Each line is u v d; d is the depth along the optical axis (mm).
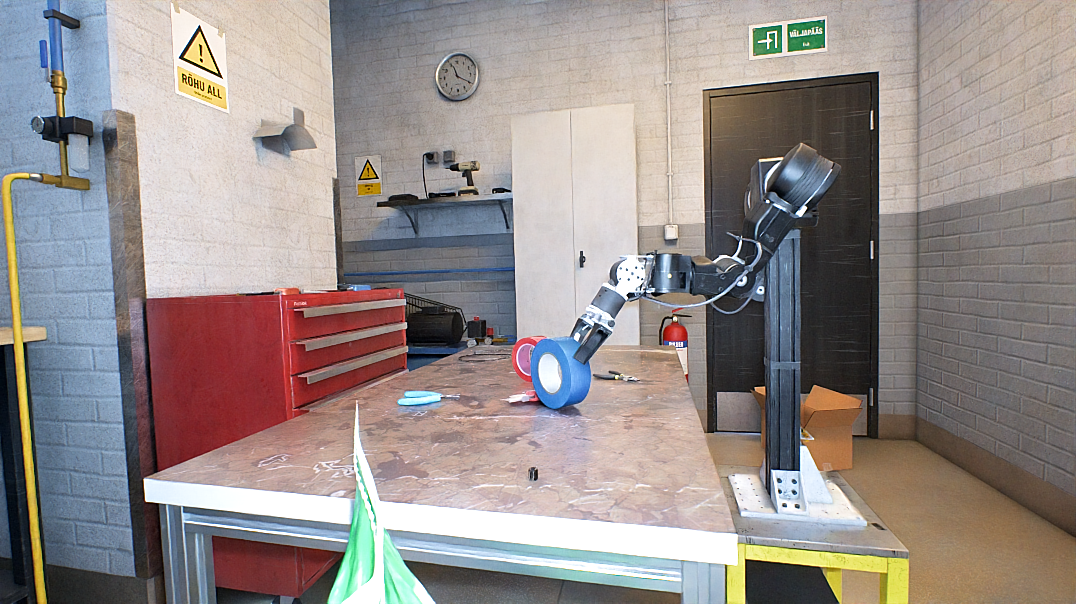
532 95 3063
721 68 2814
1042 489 1824
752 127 2797
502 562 535
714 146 2847
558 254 2612
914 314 2666
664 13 2865
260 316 1285
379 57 3276
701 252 2893
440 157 3219
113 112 1305
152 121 1404
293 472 650
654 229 2945
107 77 1306
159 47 1428
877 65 2640
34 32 1355
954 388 2345
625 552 491
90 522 1407
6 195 1162
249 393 1306
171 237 1457
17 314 1166
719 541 468
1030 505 1883
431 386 1159
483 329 2844
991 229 2073
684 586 489
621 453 685
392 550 410
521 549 529
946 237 2385
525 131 2615
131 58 1347
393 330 1779
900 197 2650
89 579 1420
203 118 1572
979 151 2136
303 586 1330
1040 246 1816
